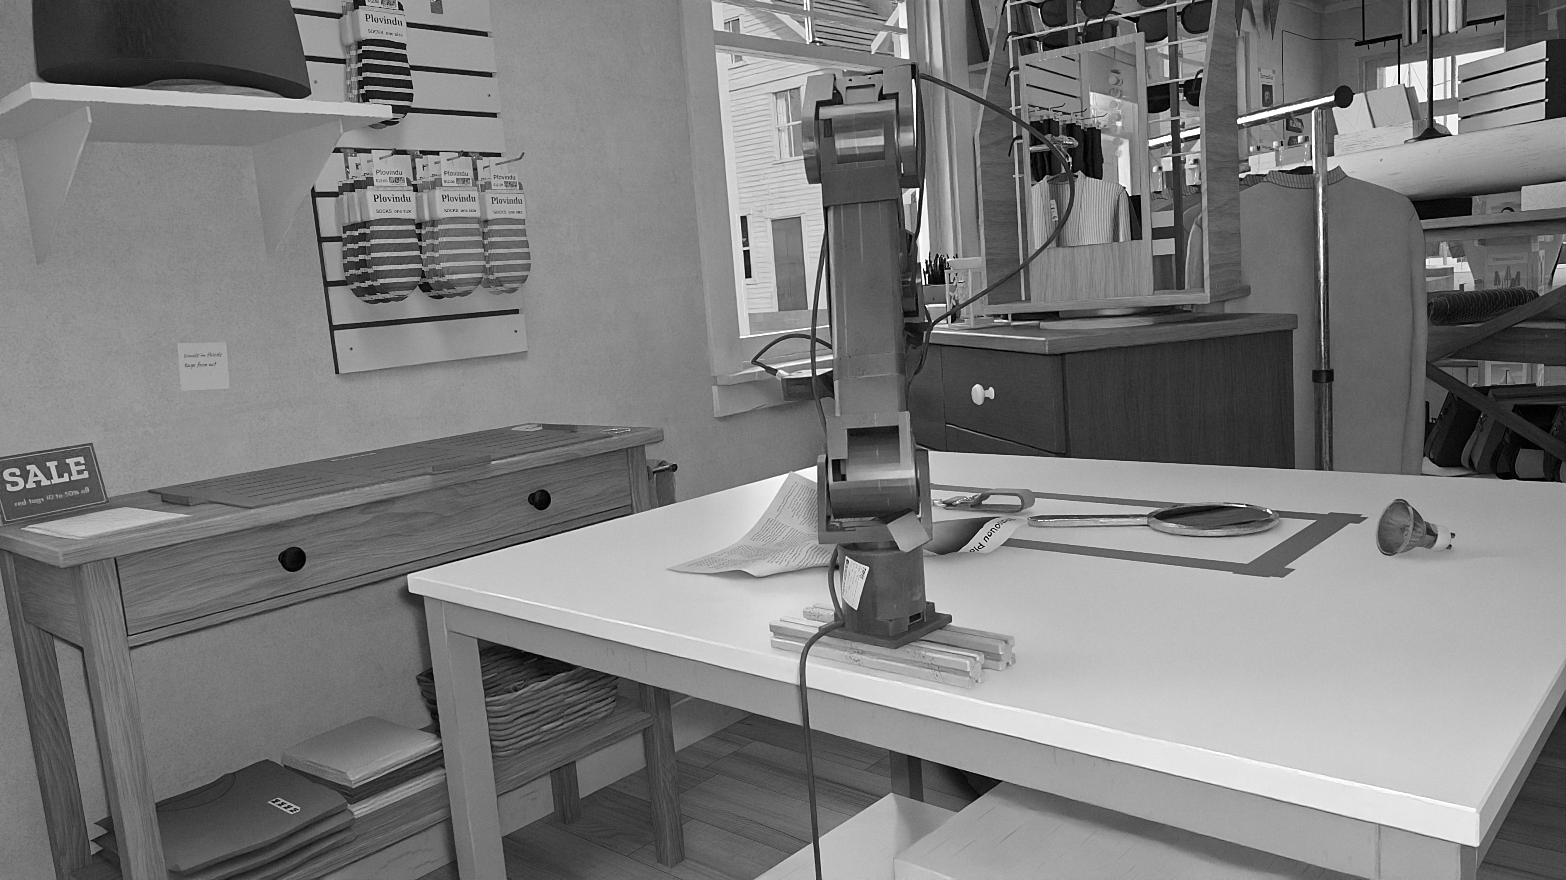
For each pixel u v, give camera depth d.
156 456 1.807
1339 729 0.648
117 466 1.766
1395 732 0.638
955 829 1.140
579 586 1.105
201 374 1.853
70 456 1.612
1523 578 0.893
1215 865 1.035
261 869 1.589
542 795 2.374
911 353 1.130
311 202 1.980
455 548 1.764
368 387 2.070
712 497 1.513
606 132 2.459
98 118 1.544
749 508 1.419
